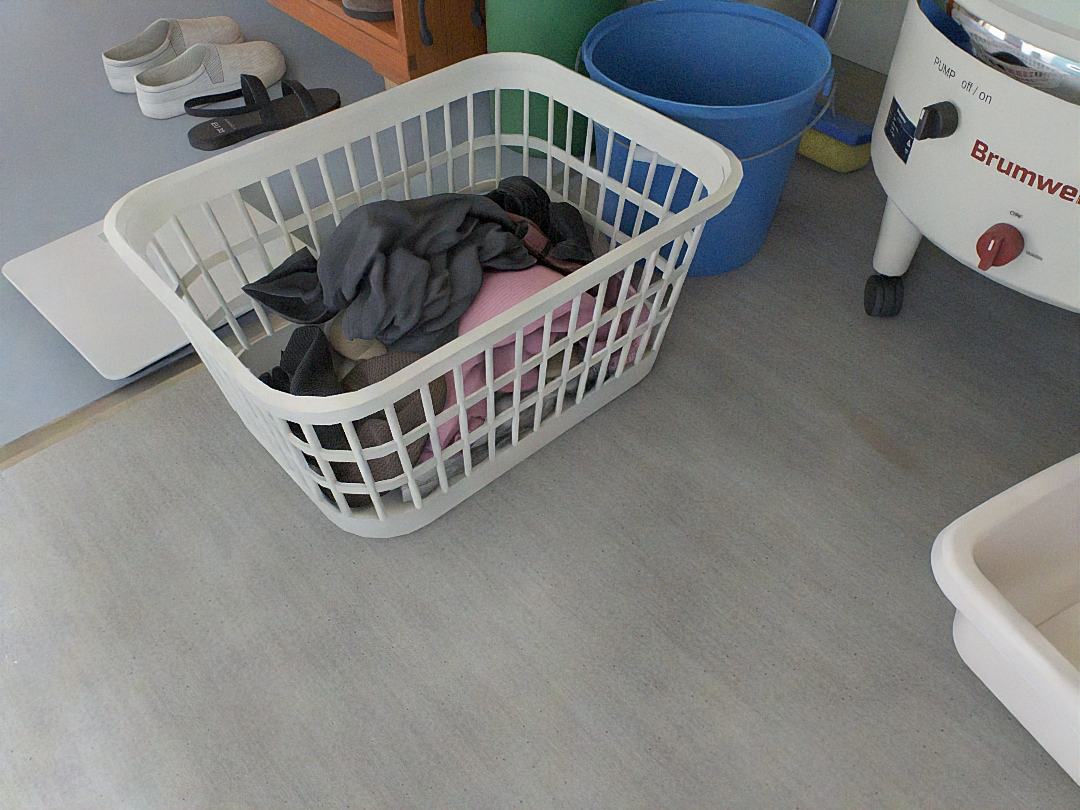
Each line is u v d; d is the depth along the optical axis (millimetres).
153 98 1398
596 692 747
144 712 738
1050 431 949
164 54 1491
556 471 915
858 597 810
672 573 829
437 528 866
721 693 746
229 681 756
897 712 734
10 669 765
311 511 881
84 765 707
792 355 1034
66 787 695
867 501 886
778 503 885
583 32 1203
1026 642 635
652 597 811
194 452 936
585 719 731
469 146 1064
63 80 1525
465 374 870
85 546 854
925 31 833
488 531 863
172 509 884
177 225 864
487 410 801
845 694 745
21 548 852
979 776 697
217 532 864
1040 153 750
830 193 1269
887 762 705
